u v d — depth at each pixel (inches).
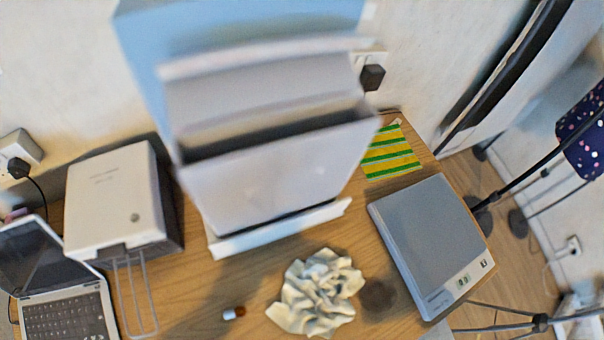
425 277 17.79
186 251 18.28
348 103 12.25
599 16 17.43
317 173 13.39
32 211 16.79
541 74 27.48
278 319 16.11
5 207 15.11
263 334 15.69
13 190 14.52
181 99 9.52
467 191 60.29
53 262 11.92
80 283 14.30
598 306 24.93
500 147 63.21
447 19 19.96
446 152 62.05
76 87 12.11
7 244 9.08
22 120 10.98
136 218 13.13
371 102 28.18
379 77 19.97
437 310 16.47
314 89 11.28
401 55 22.73
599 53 25.21
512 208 59.02
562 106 40.17
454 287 17.58
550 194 48.63
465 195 59.48
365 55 18.92
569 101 37.76
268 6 9.70
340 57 11.80
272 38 11.48
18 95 9.56
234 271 18.01
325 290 17.42
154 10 7.70
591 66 28.63
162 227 14.36
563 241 44.80
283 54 10.10
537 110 47.94
